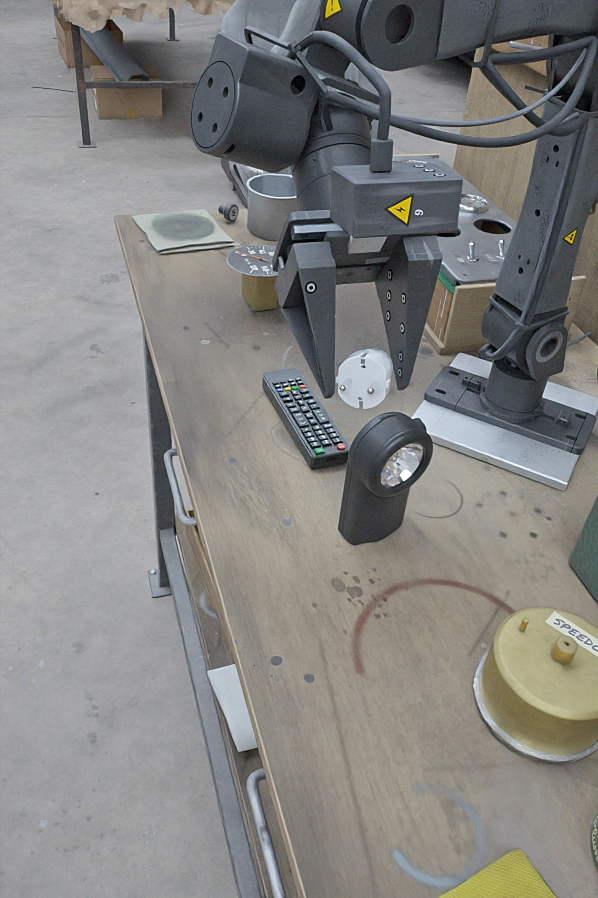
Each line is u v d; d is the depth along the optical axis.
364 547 0.737
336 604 0.681
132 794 1.421
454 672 0.636
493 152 1.270
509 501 0.804
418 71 5.752
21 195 3.462
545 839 0.535
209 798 1.426
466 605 0.691
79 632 1.686
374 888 0.502
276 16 3.459
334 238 0.507
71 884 1.296
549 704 0.547
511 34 0.558
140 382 2.424
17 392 2.336
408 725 0.595
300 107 0.510
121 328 2.662
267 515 0.761
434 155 1.337
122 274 2.962
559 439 0.855
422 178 0.435
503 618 0.683
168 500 1.624
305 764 0.564
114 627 1.703
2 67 5.003
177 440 0.839
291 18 2.702
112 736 1.506
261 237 1.246
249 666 0.625
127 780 1.441
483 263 1.011
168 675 1.620
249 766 1.271
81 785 1.427
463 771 0.569
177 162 3.925
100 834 1.362
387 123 0.432
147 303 1.062
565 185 0.680
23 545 1.867
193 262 1.167
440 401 0.900
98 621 1.712
